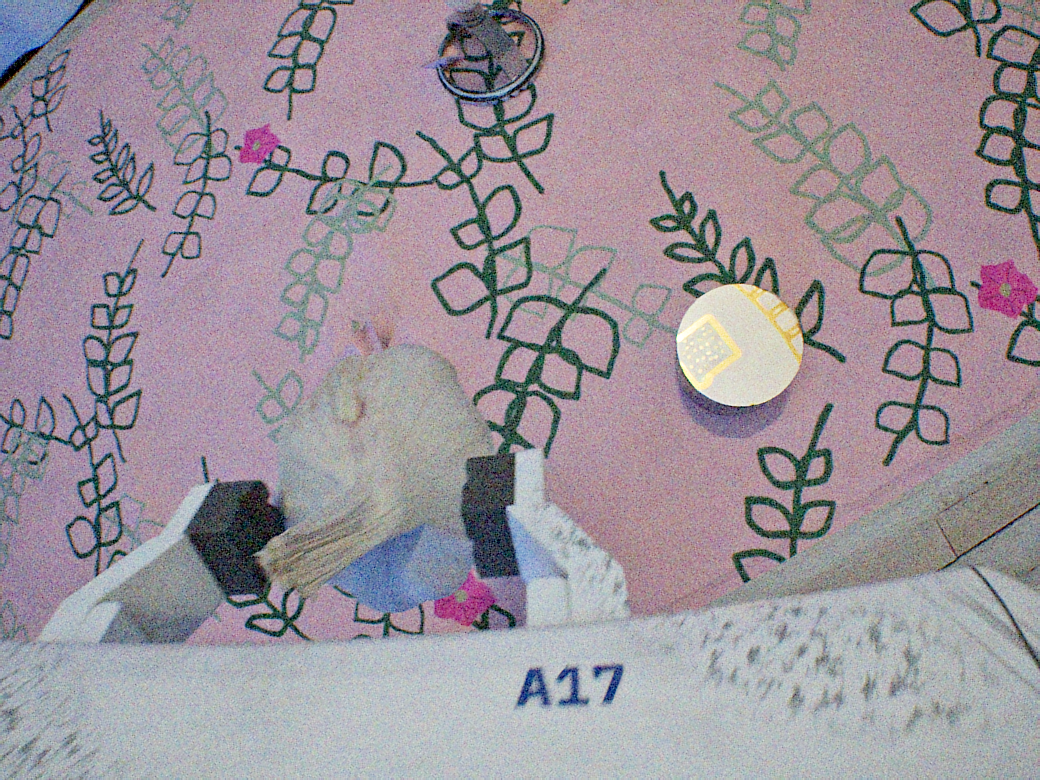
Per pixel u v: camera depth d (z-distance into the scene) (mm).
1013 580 61
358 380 125
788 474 310
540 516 95
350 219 393
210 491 113
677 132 350
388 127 399
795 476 309
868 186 319
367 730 58
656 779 50
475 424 131
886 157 318
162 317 424
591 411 340
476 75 387
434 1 406
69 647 72
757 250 330
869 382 306
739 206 335
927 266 306
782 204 330
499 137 377
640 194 350
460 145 383
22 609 426
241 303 407
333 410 122
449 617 343
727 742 52
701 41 354
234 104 438
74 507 423
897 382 303
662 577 318
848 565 297
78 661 69
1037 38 303
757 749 51
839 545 300
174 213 436
